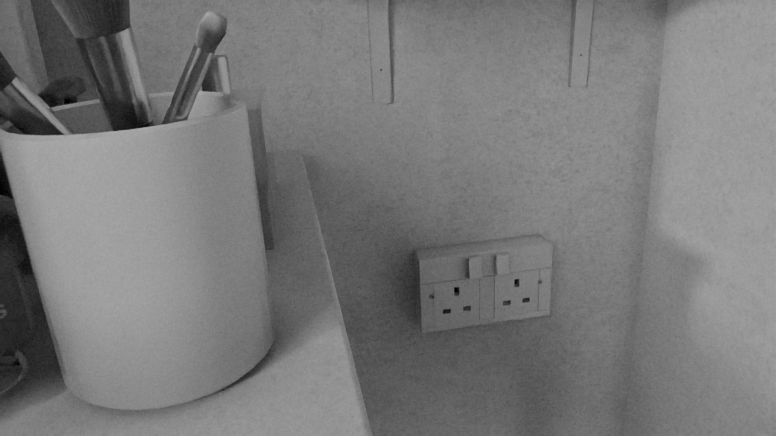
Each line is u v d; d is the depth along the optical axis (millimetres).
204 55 183
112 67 188
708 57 550
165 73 553
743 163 523
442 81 603
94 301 199
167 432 207
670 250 639
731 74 525
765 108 492
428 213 647
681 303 630
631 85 641
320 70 578
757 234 516
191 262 204
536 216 672
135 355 206
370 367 697
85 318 202
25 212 198
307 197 439
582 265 704
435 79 601
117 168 185
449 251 645
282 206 424
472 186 646
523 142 640
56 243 195
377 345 689
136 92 196
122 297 199
